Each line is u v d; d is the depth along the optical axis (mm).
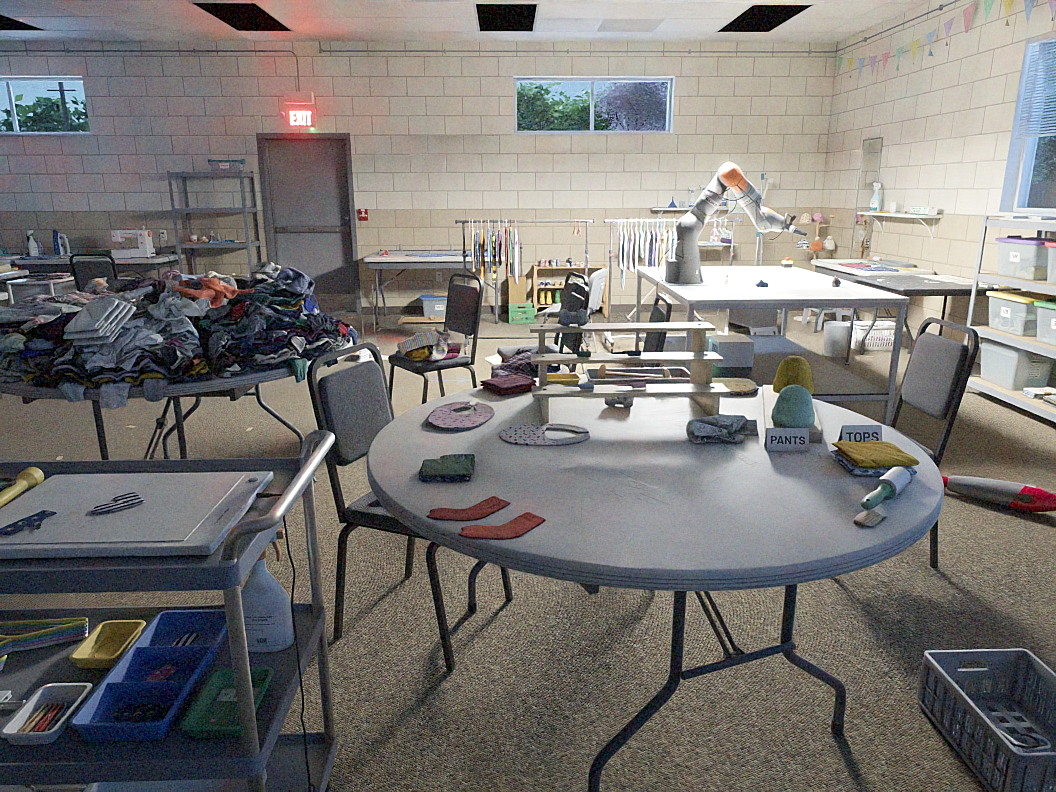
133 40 7885
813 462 1895
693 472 1831
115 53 7938
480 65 8087
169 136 8177
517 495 1697
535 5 6452
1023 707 2063
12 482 1404
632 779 1832
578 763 1884
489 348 6867
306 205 8566
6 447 4247
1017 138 5334
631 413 2318
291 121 8127
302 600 2642
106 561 1174
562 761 1891
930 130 6383
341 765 1881
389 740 1966
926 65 6433
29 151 8170
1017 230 5314
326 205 8573
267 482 1462
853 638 2404
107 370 2632
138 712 1331
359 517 2282
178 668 1461
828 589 2700
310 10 6616
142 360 2690
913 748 1930
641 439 2075
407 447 2019
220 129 8174
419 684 2189
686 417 2275
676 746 1941
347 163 8299
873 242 7399
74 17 6848
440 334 4405
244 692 1173
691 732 1990
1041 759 1679
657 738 1969
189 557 1186
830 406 2384
